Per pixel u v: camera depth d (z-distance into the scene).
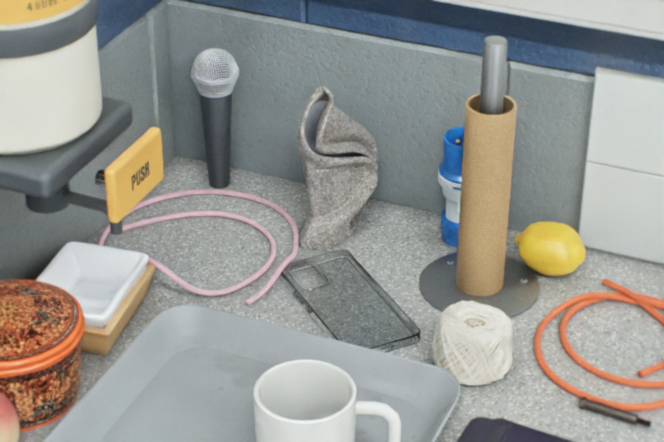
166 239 1.594
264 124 1.677
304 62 1.616
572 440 1.302
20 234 1.467
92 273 1.495
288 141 1.675
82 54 1.205
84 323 1.344
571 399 1.373
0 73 1.171
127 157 1.223
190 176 1.704
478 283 1.494
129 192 1.235
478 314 1.394
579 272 1.545
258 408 1.208
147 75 1.639
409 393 1.367
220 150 1.652
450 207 1.566
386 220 1.627
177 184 1.689
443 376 1.358
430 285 1.519
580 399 1.356
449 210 1.569
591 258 1.566
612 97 1.482
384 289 1.518
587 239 1.573
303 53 1.610
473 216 1.456
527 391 1.382
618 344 1.443
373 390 1.375
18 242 1.467
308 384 1.265
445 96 1.567
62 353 1.307
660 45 1.445
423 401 1.358
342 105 1.623
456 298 1.499
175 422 1.337
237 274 1.540
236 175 1.706
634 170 1.513
